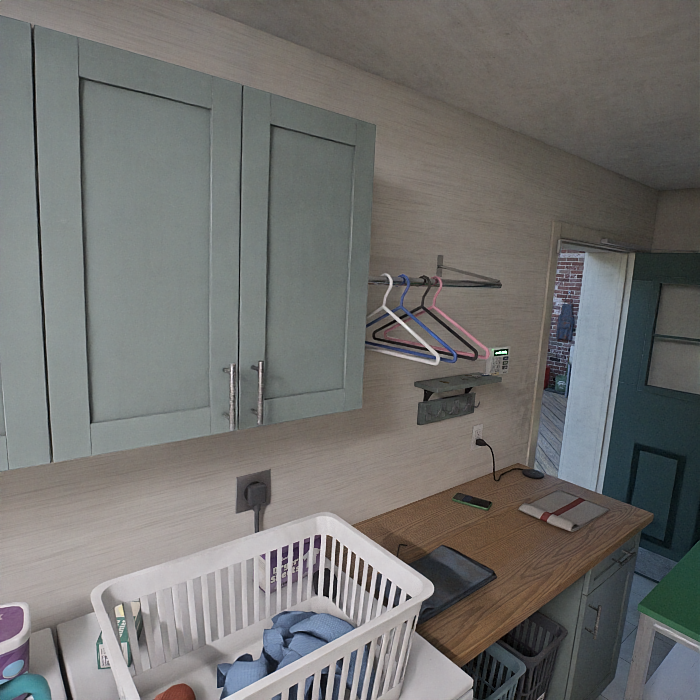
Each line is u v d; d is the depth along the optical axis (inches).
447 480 80.29
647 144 79.99
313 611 45.17
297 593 43.94
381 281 49.35
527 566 59.40
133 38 41.41
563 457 132.72
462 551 62.19
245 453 55.14
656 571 113.50
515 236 81.69
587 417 126.54
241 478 55.09
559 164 86.97
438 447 77.35
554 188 87.10
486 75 56.70
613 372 120.54
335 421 62.88
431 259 69.52
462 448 81.53
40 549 43.09
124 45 41.06
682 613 62.86
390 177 62.30
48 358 30.48
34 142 28.83
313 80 53.12
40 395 30.51
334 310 44.69
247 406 40.16
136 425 34.66
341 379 46.51
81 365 31.77
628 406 116.35
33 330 29.72
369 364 65.09
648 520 73.30
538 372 92.28
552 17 43.13
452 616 49.94
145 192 32.88
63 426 31.63
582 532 68.14
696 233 111.64
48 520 43.17
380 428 68.33
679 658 78.94
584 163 92.52
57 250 29.87
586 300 124.84
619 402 117.91
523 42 48.15
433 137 66.02
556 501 77.11
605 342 121.66
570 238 92.21
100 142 30.67
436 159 67.04
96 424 32.93
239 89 35.51
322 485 63.19
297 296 41.93
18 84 27.25
